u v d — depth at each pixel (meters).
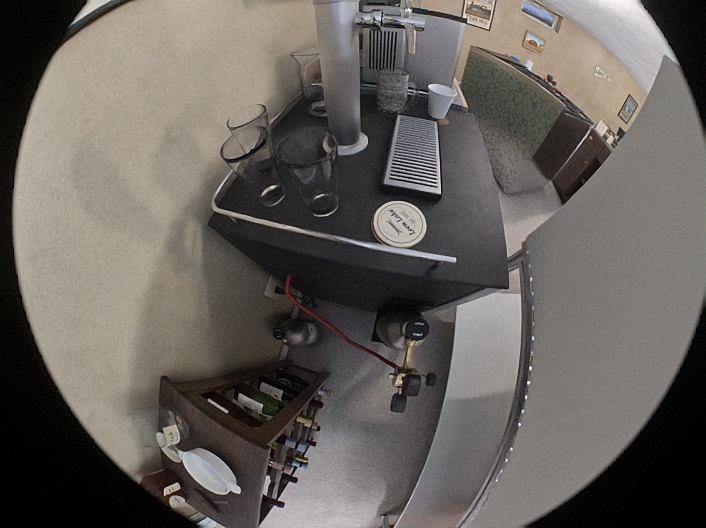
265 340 0.716
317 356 0.936
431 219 0.370
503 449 0.166
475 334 0.786
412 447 0.602
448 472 0.353
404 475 0.467
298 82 0.627
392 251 0.287
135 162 0.178
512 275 1.152
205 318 0.383
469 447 0.436
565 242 0.271
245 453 0.140
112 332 0.111
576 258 0.232
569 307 0.218
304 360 0.919
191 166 0.312
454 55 0.472
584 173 1.123
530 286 0.363
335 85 0.326
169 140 0.240
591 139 0.962
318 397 0.701
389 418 0.730
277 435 0.231
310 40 0.584
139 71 0.117
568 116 0.771
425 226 0.353
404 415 0.736
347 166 0.443
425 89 0.614
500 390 0.601
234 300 0.514
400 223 0.356
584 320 0.170
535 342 0.275
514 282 1.124
